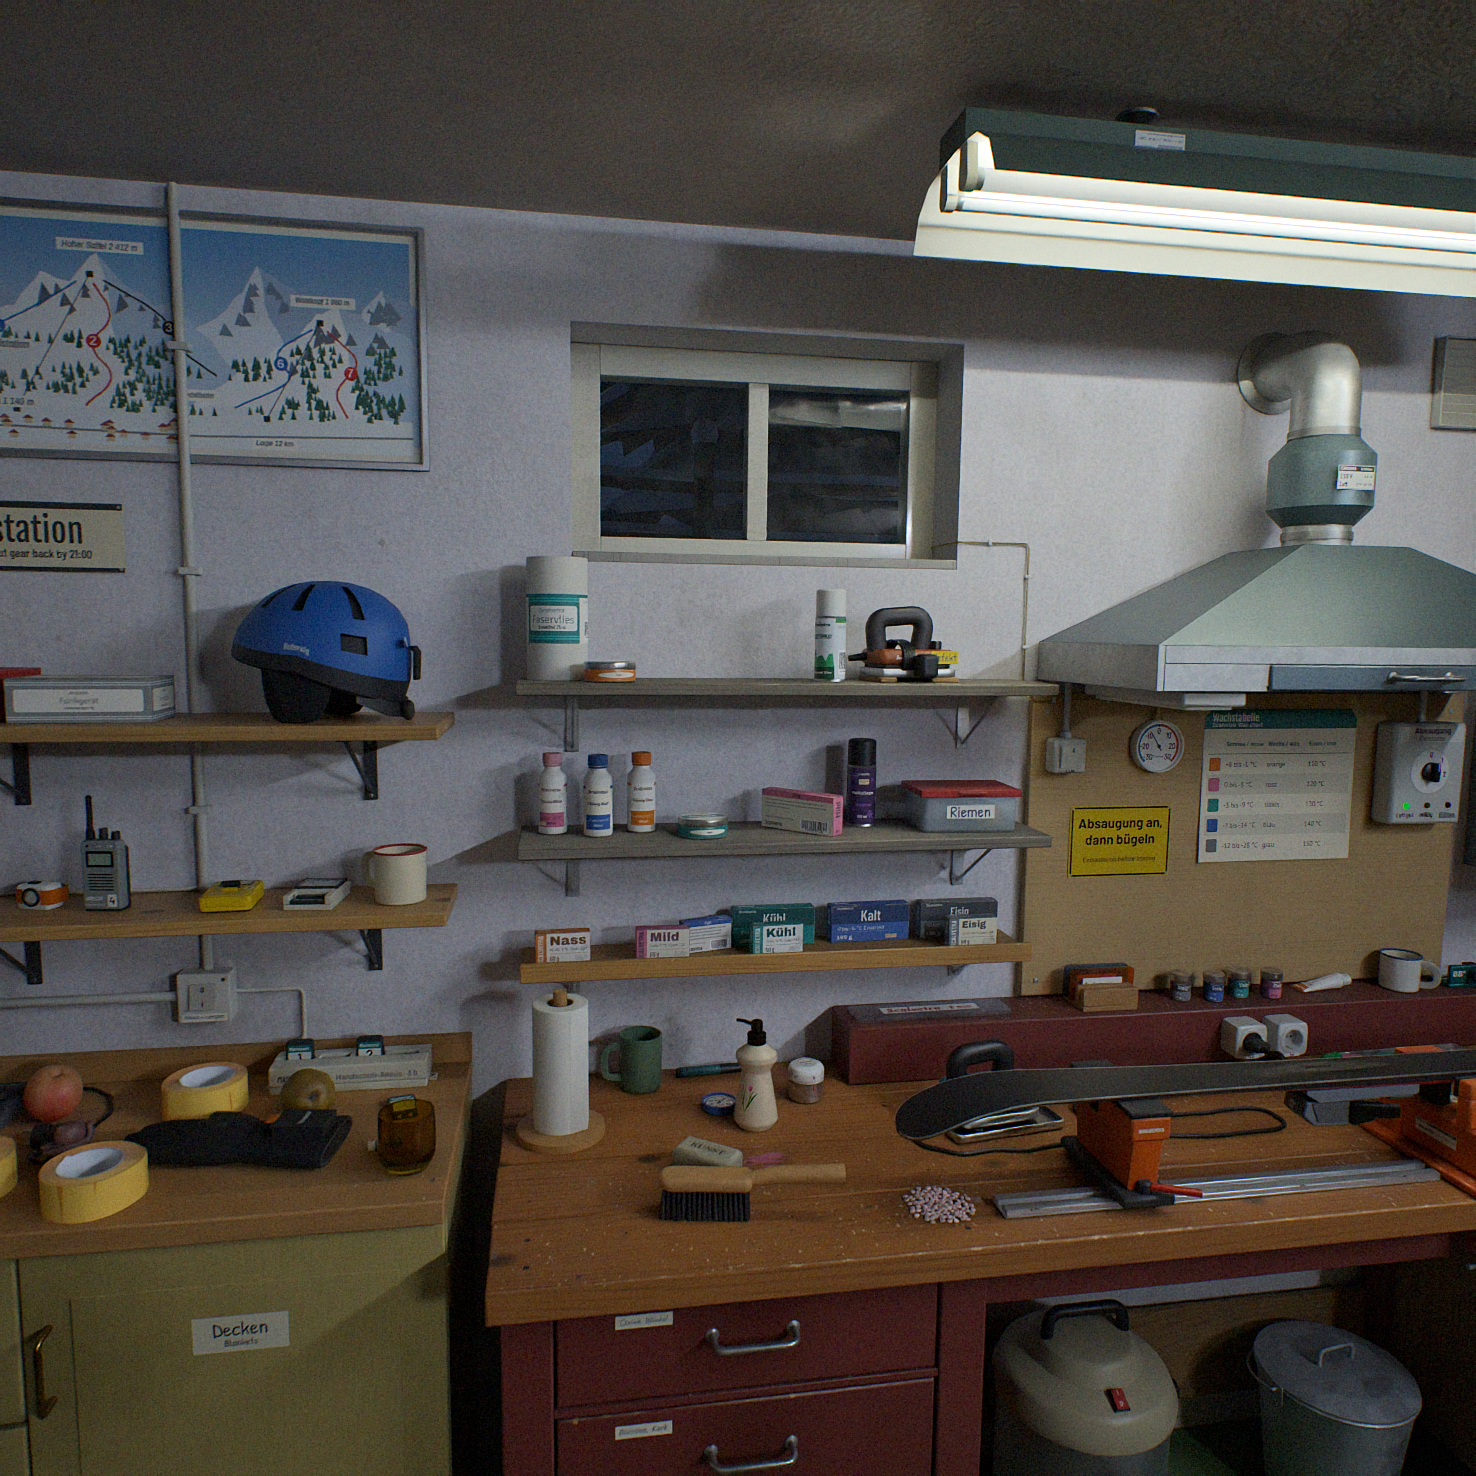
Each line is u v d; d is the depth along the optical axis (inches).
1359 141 56.92
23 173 62.74
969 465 74.58
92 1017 68.68
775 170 61.32
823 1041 77.53
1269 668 62.96
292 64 50.35
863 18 46.04
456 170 61.81
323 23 46.89
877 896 76.99
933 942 75.08
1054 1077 59.80
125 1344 53.42
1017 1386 71.48
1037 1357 72.50
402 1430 56.41
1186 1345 83.97
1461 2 44.39
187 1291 53.66
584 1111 64.60
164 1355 53.82
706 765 73.75
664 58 49.44
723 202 65.99
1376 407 79.44
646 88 52.20
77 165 61.73
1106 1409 68.73
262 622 59.98
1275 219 57.43
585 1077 64.41
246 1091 65.43
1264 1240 56.81
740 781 74.29
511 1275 51.18
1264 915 81.70
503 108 54.38
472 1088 73.47
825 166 60.72
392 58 49.72
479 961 72.57
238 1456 55.05
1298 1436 75.76
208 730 58.34
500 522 69.59
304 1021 70.57
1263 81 50.88
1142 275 75.19
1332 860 82.19
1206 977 78.84
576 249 68.51
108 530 65.53
